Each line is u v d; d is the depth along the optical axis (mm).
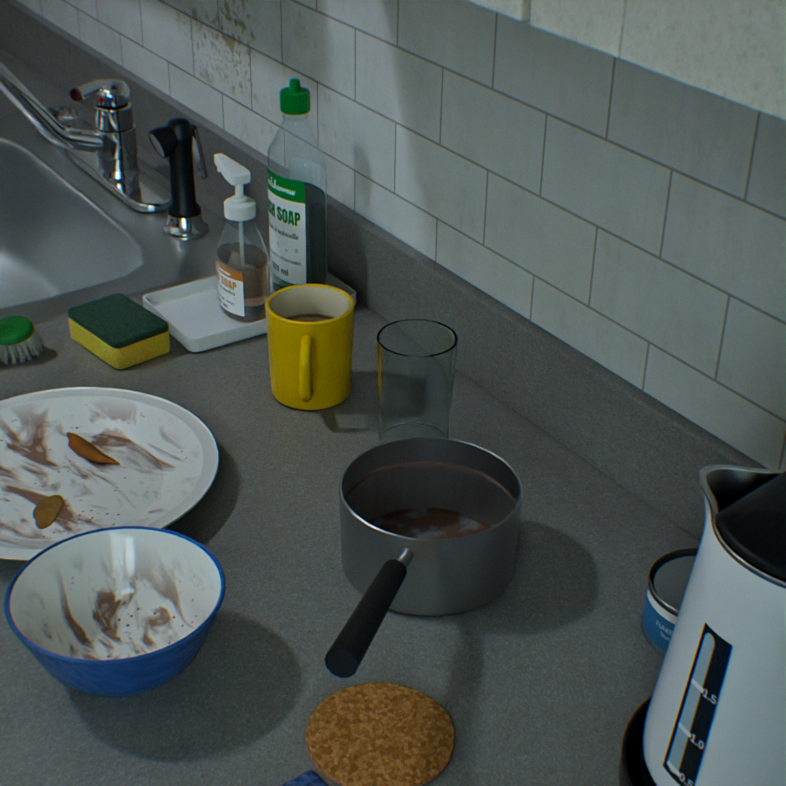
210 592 955
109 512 1116
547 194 1166
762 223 969
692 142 1005
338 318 1222
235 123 1632
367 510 1099
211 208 1678
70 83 2020
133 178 1716
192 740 903
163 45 1743
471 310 1287
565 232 1160
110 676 882
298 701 937
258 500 1142
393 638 994
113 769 880
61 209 1769
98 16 1898
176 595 988
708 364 1057
